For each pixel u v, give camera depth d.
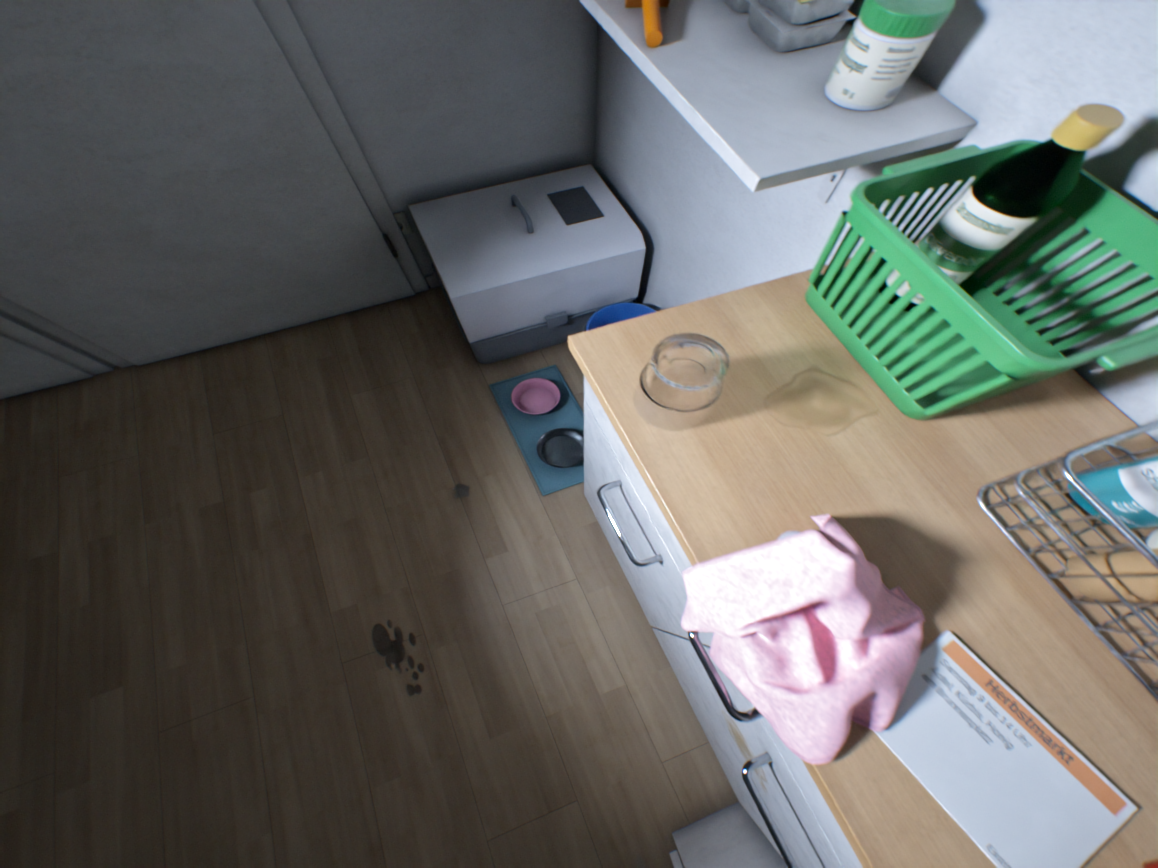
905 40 0.437
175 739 1.086
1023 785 0.348
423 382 1.487
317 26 0.920
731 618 0.388
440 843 1.009
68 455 1.377
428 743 1.082
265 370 1.503
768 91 0.513
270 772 1.059
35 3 0.762
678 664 0.959
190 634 1.176
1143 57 0.379
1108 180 0.423
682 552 0.525
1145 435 0.470
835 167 0.477
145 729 1.094
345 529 1.289
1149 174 0.401
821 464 0.454
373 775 1.057
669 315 0.529
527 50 1.076
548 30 1.055
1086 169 0.433
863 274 0.437
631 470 0.591
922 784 0.348
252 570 1.241
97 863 0.998
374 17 0.935
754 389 0.489
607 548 1.271
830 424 0.472
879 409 0.480
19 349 1.311
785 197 0.772
